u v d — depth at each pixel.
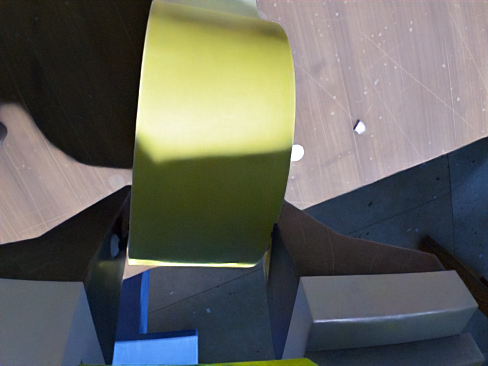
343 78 0.189
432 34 0.190
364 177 0.215
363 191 1.188
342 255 0.091
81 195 0.185
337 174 0.210
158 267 1.145
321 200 0.215
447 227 1.321
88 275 0.079
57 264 0.080
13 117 0.165
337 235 0.102
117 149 0.180
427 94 0.202
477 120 0.215
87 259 0.083
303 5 0.172
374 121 0.202
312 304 0.074
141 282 0.528
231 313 1.272
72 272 0.079
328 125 0.198
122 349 0.352
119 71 0.167
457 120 0.213
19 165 0.173
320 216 1.193
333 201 1.180
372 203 1.210
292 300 0.086
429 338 0.080
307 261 0.088
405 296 0.078
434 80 0.200
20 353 0.059
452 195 1.269
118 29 0.160
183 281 1.183
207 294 1.221
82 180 0.183
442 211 1.287
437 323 0.077
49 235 0.093
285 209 0.118
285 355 0.093
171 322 1.236
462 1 0.186
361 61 0.188
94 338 0.081
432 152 0.217
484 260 1.437
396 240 1.294
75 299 0.070
